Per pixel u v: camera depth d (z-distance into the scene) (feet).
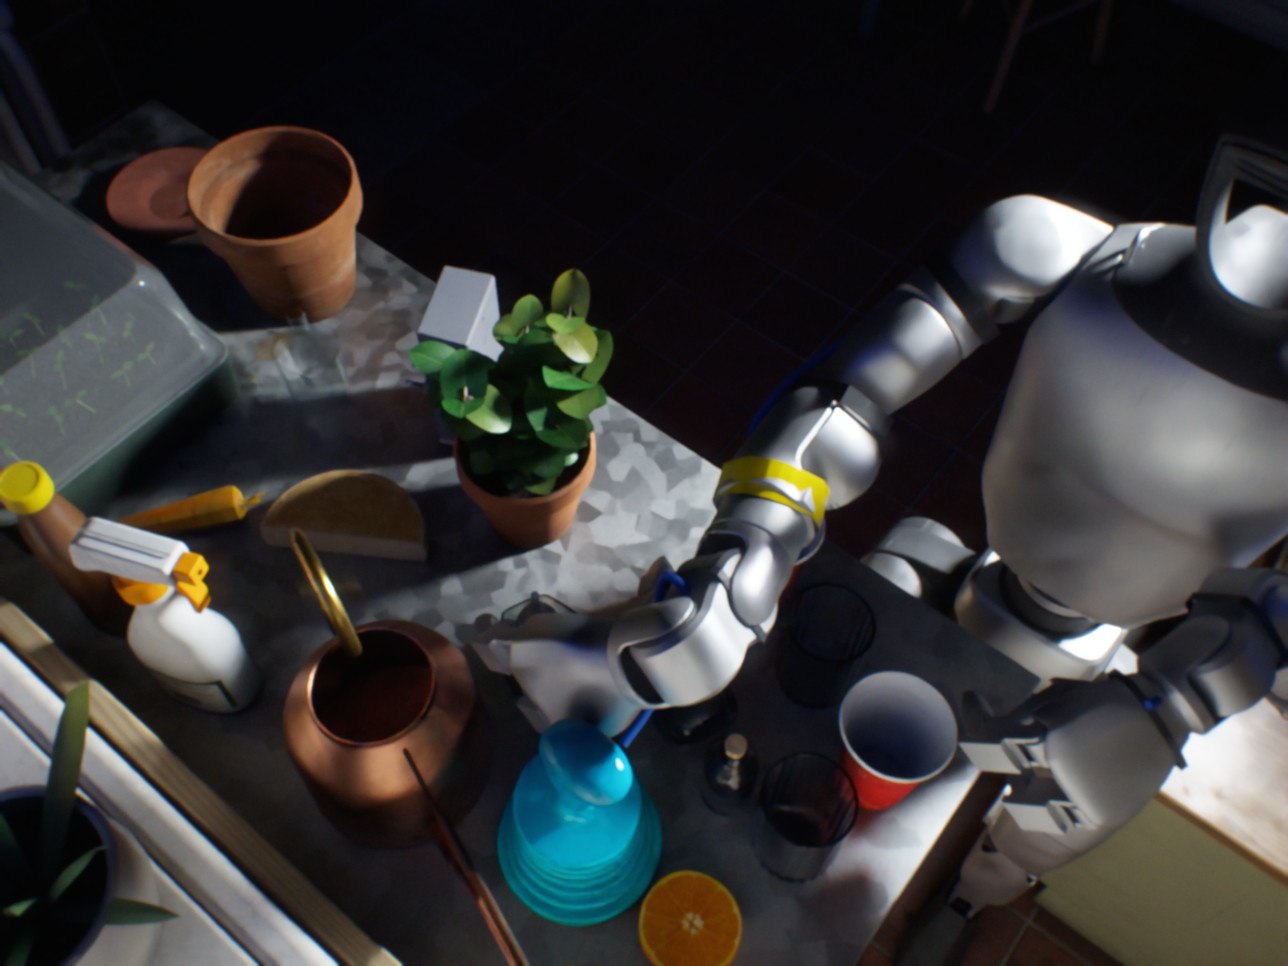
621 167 7.980
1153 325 2.418
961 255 2.564
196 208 3.489
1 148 5.423
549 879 2.653
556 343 2.935
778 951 2.769
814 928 2.798
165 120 4.305
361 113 8.241
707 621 2.181
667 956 2.661
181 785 2.672
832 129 8.193
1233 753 4.203
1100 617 3.056
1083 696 2.451
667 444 3.551
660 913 2.712
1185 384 2.402
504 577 3.298
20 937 1.860
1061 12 7.911
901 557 3.681
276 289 3.596
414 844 2.869
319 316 3.765
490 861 2.875
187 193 3.474
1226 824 4.064
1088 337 2.496
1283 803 4.104
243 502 3.346
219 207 3.629
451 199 7.812
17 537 3.208
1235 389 2.359
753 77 8.485
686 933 2.689
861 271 7.482
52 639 3.187
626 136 8.161
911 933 5.244
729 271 7.478
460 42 8.666
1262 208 2.308
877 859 2.886
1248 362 2.342
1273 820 4.072
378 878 2.852
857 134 8.167
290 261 3.441
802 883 2.853
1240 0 8.656
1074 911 5.196
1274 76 1.971
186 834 2.256
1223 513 2.496
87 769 2.320
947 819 2.943
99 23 8.747
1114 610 2.990
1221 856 4.165
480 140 8.109
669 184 7.902
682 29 8.768
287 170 3.719
